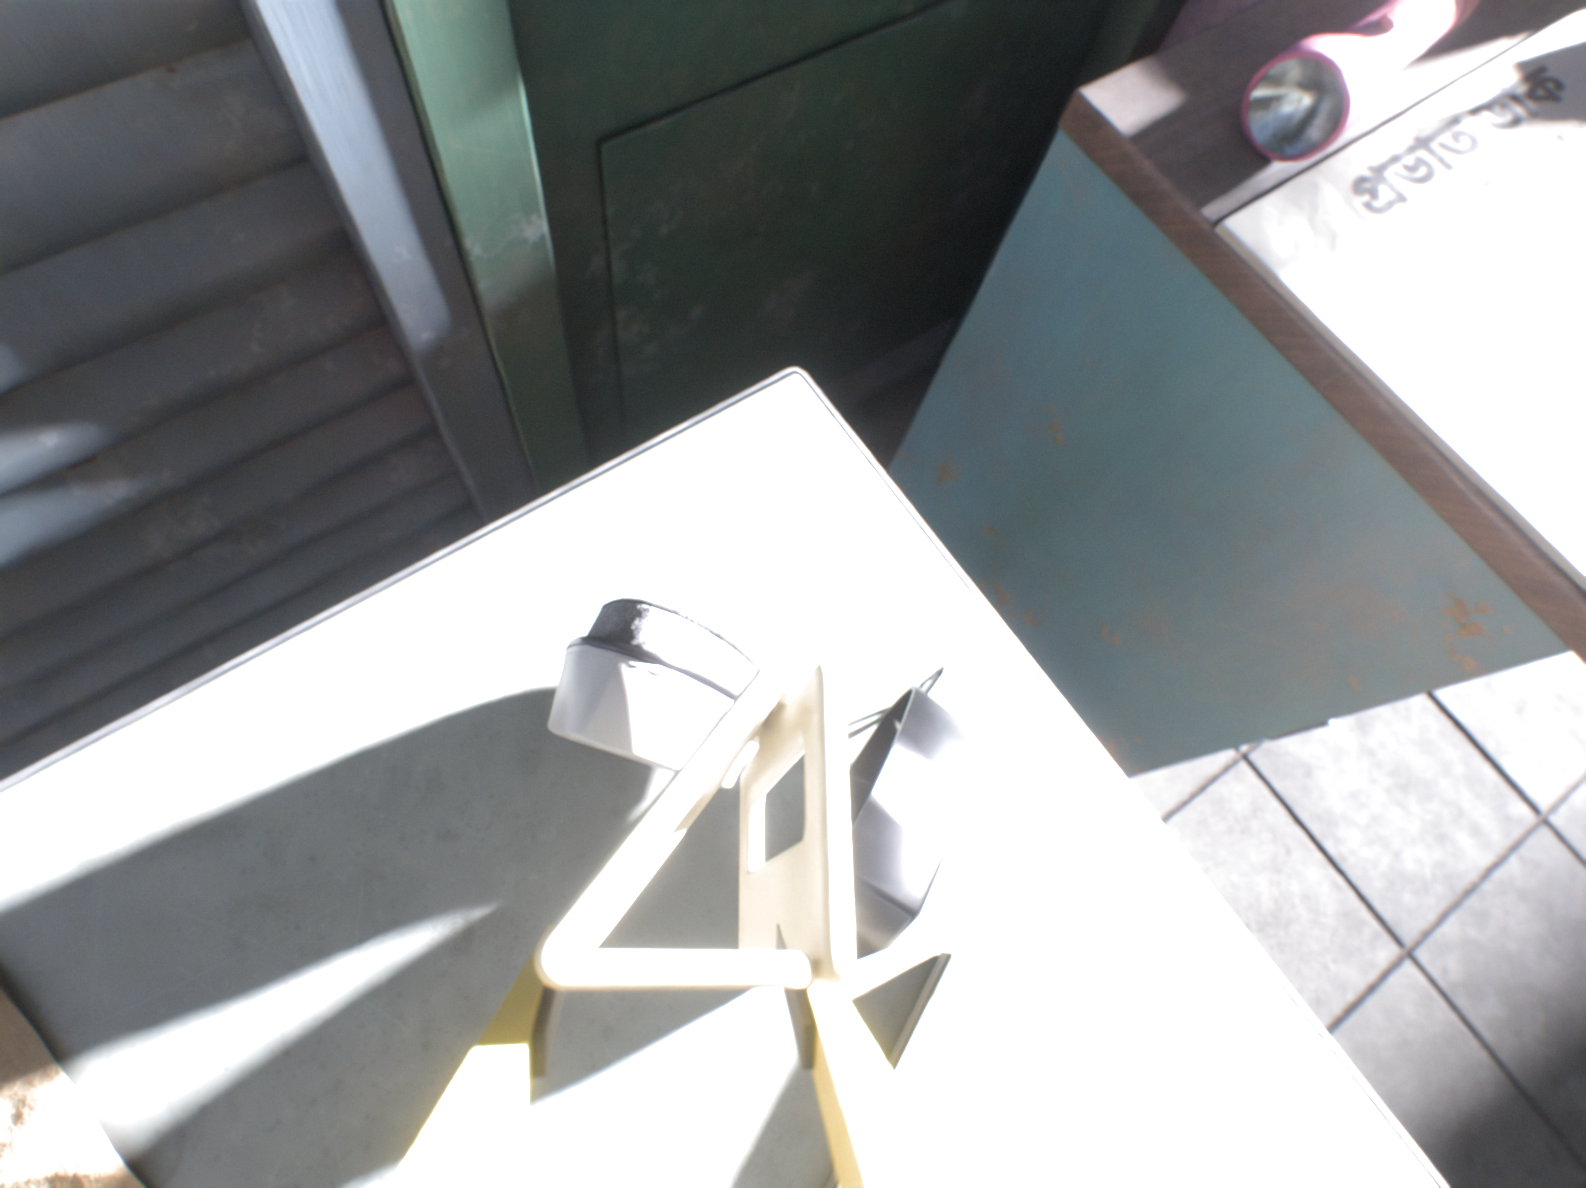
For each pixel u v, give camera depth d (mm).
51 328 474
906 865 250
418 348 595
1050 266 558
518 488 833
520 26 482
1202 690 647
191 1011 279
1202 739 677
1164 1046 304
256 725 313
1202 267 461
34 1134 262
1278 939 1071
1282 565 525
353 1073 278
